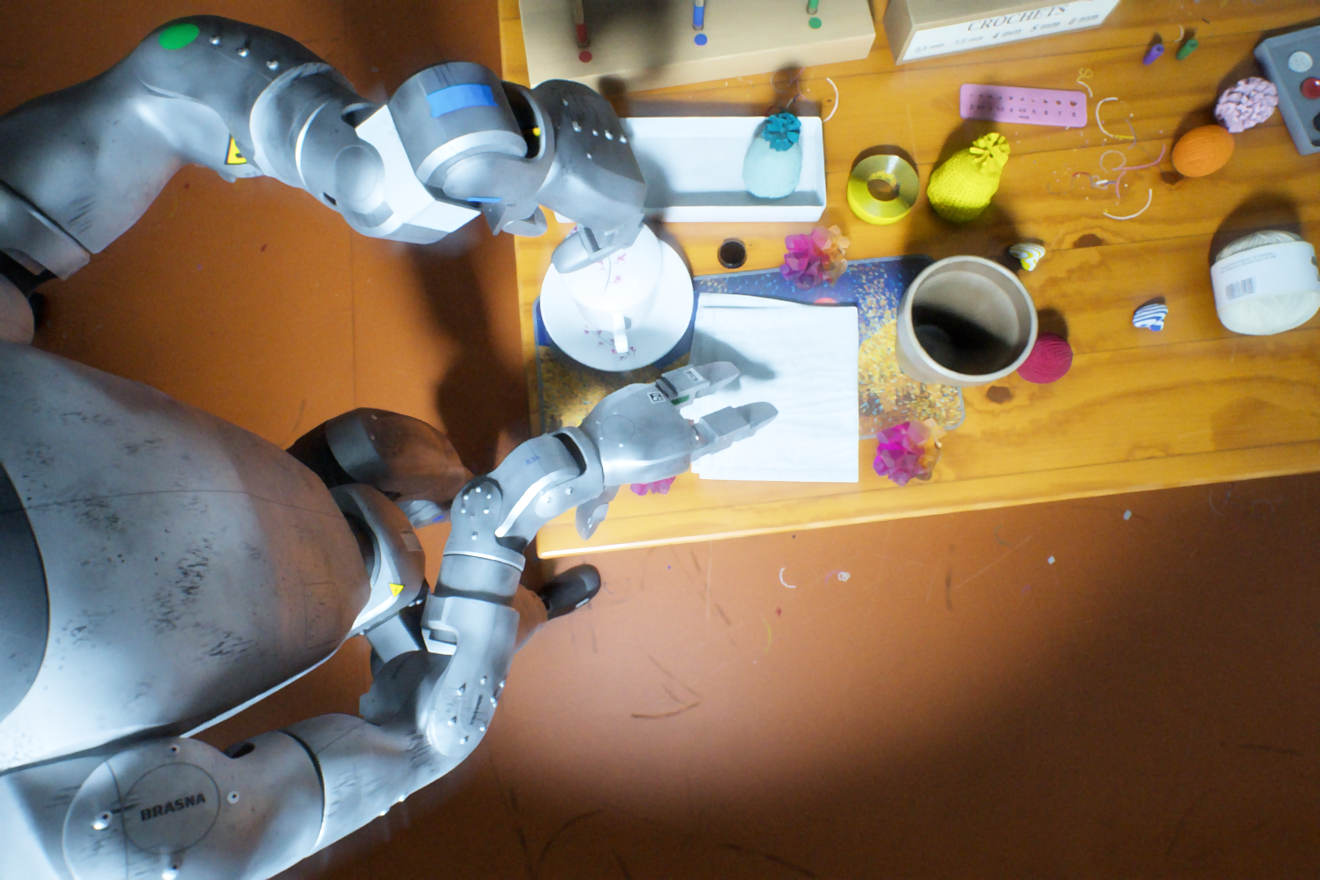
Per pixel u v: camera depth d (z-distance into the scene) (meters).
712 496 0.647
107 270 1.502
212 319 1.481
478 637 0.458
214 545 0.350
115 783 0.277
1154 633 1.350
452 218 0.353
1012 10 0.679
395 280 1.494
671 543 0.642
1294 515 1.390
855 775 1.307
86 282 1.498
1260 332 0.637
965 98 0.717
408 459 0.766
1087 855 1.279
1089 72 0.725
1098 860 1.278
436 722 0.425
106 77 0.364
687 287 0.665
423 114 0.308
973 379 0.562
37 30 1.610
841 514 0.643
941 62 0.728
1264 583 1.366
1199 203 0.697
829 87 0.723
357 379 1.454
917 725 1.323
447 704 0.431
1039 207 0.697
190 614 0.322
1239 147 0.708
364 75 1.585
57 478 0.302
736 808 1.298
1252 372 0.665
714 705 1.332
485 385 1.450
